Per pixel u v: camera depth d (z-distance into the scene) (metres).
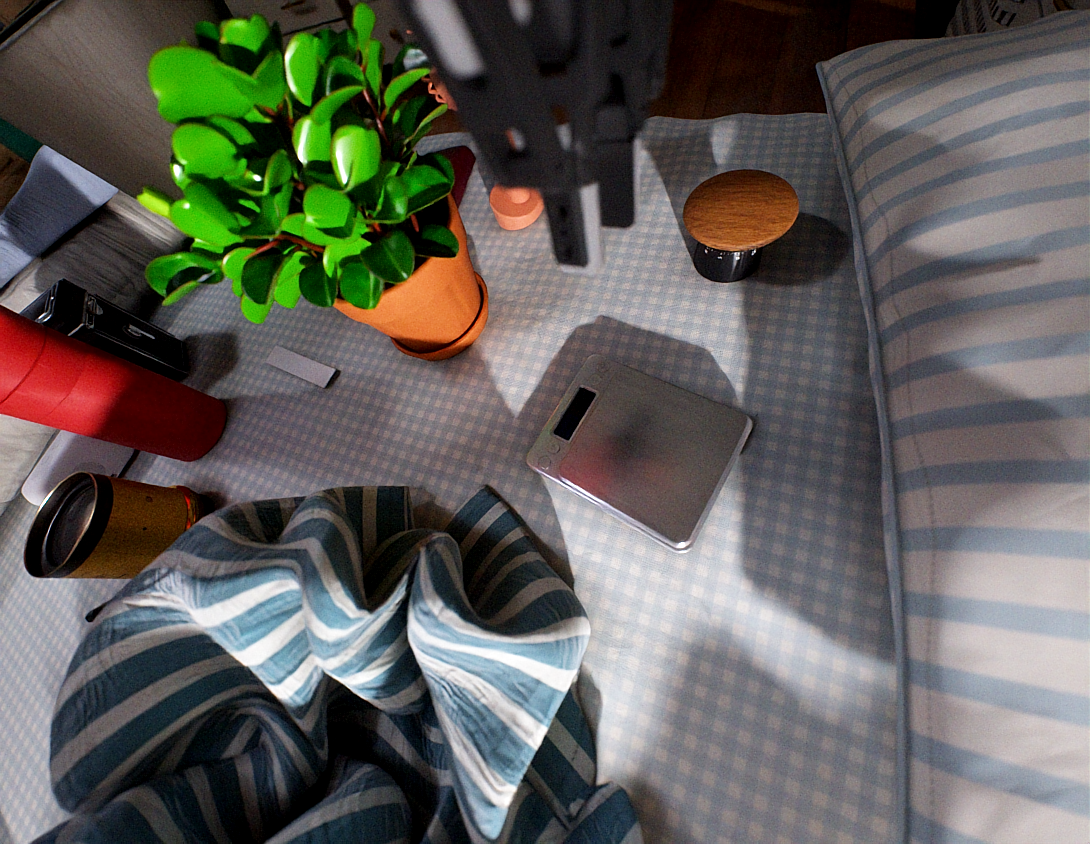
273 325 0.516
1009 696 0.154
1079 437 0.162
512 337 0.396
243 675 0.244
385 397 0.415
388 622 0.260
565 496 0.324
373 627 0.249
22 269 0.498
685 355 0.342
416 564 0.242
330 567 0.208
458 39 0.083
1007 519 0.165
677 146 0.439
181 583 0.213
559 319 0.389
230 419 0.470
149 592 0.229
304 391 0.454
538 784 0.243
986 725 0.157
